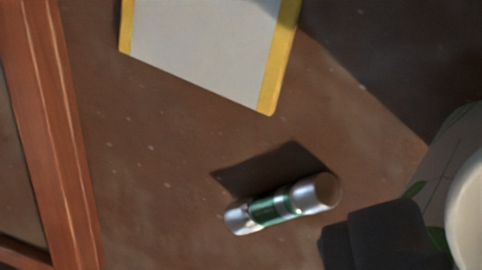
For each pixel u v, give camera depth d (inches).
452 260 12.93
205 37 15.86
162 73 17.14
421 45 14.54
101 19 16.78
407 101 15.42
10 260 22.03
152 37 16.32
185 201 19.49
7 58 16.98
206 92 17.05
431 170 14.24
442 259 4.81
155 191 19.65
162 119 18.01
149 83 17.45
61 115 18.20
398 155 16.33
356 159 16.78
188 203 19.50
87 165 19.82
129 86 17.72
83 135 19.27
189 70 16.54
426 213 13.60
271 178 17.99
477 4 13.65
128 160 19.27
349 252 5.05
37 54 16.76
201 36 15.88
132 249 21.48
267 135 17.22
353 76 15.49
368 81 15.44
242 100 16.55
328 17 14.85
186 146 18.28
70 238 20.34
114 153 19.29
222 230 19.70
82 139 19.27
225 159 18.11
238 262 20.27
